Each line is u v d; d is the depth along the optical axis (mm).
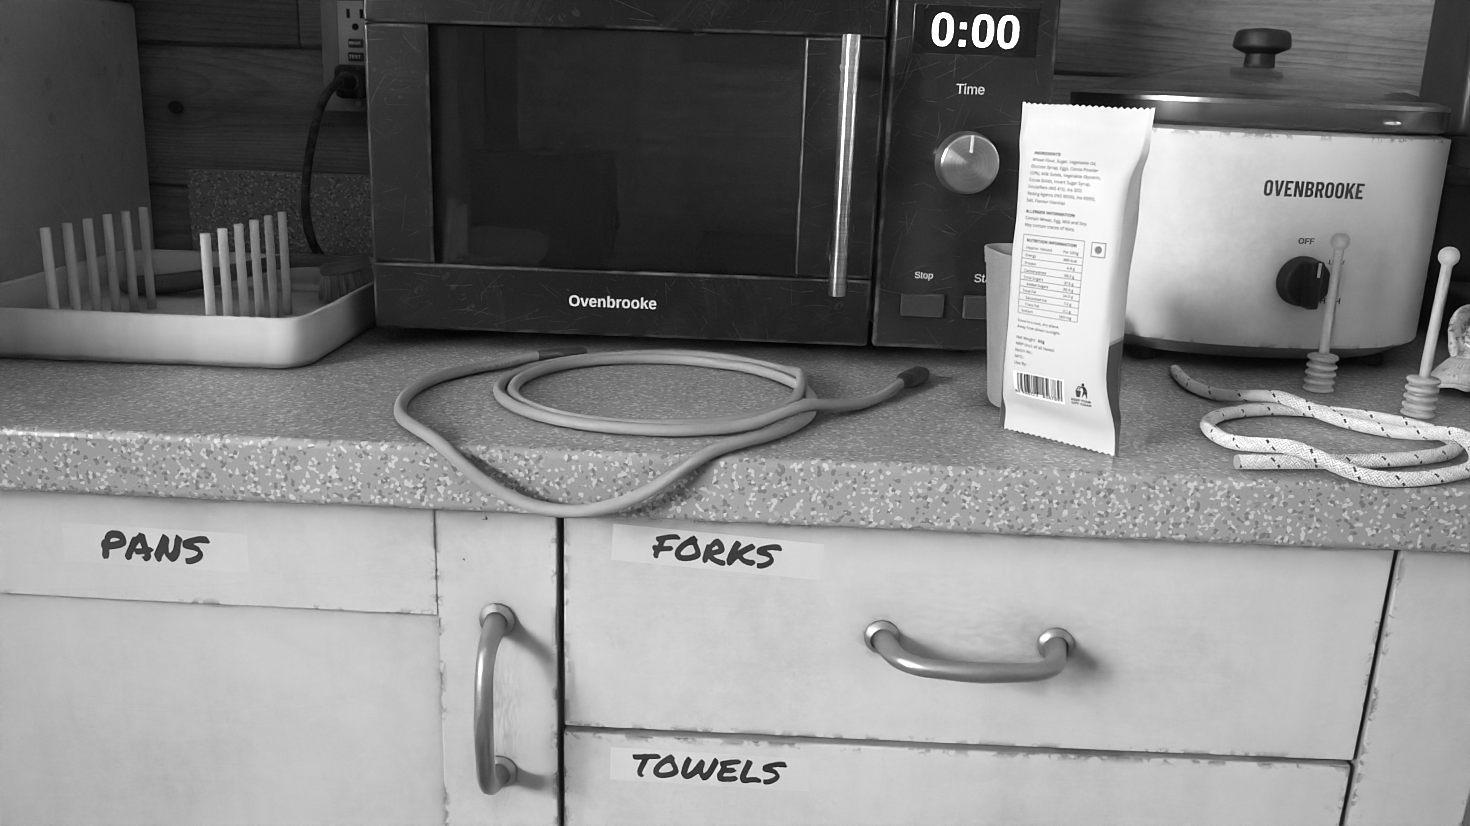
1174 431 740
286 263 955
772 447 679
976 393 814
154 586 717
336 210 1232
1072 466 664
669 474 648
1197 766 727
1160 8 1172
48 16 1029
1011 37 817
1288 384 871
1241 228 877
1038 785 733
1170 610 701
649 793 743
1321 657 705
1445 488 652
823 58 826
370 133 849
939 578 700
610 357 853
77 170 1085
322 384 779
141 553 711
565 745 737
